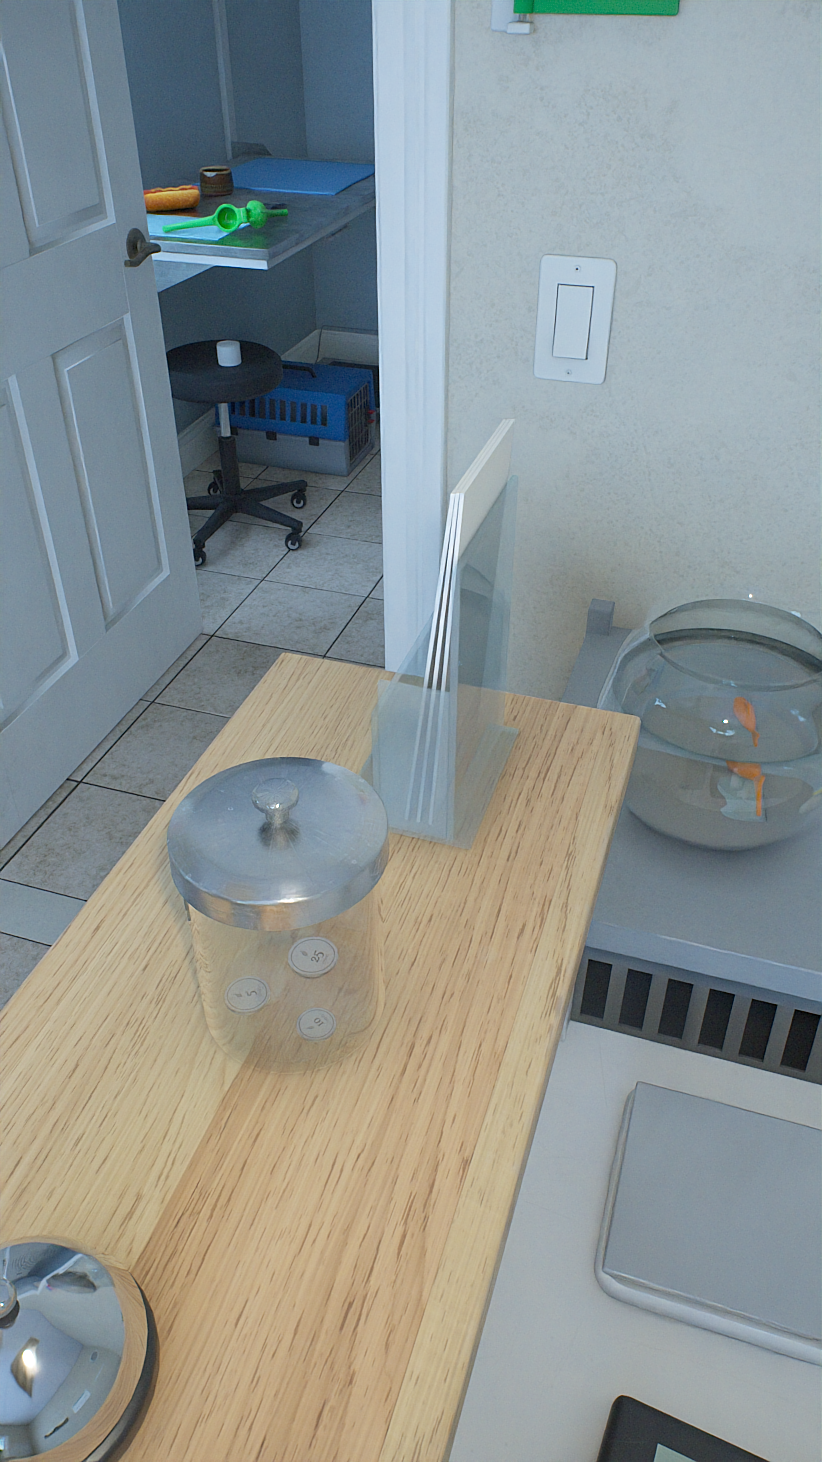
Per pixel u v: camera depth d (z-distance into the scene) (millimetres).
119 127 2072
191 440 3584
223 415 3063
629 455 1094
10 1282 343
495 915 552
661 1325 690
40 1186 435
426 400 1112
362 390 3602
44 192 1905
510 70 934
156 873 577
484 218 1009
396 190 1011
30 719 2150
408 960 528
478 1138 451
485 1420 646
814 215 924
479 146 976
